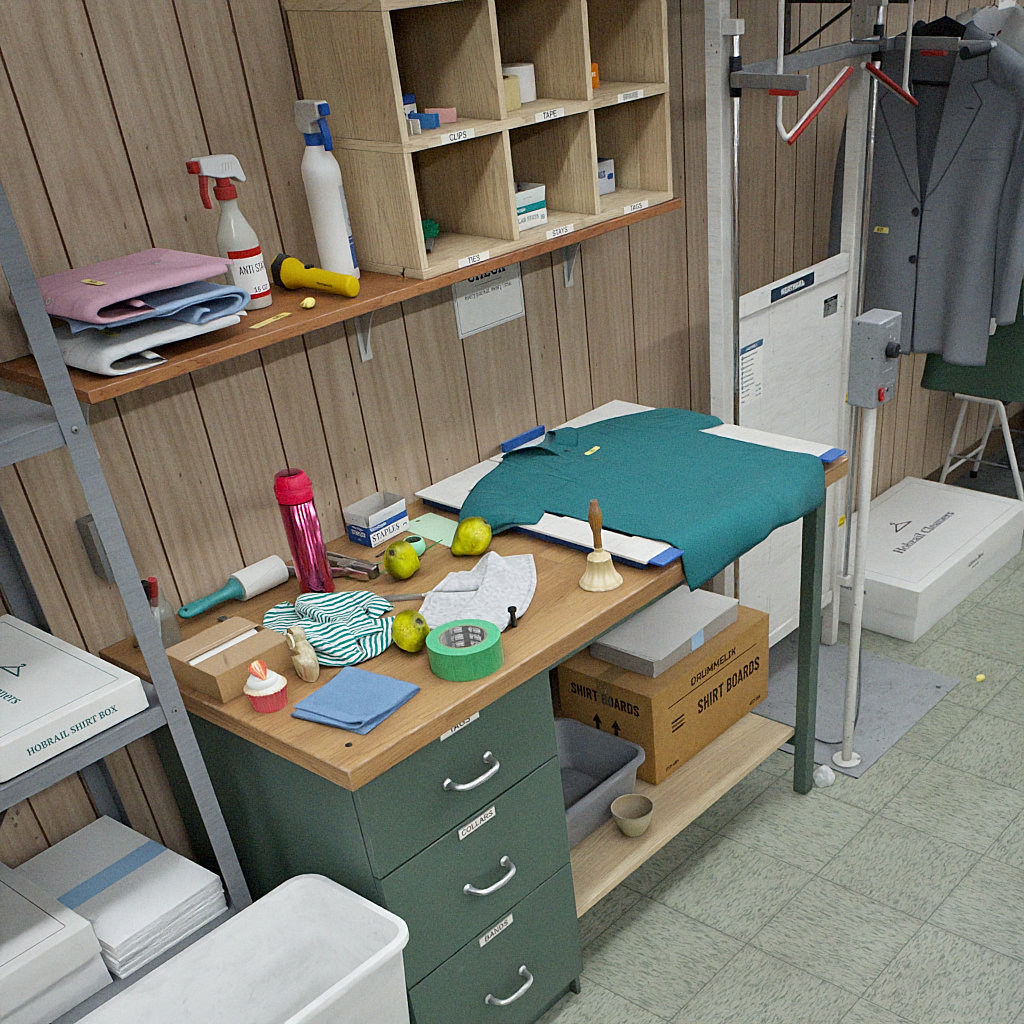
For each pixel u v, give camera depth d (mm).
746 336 2881
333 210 2055
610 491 2488
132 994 1843
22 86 1735
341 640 2057
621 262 2851
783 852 3041
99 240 1897
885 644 3828
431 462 2609
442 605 2178
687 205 2962
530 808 2258
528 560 2323
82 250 1882
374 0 1865
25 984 1852
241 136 2016
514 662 2029
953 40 2722
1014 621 3903
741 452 2621
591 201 2377
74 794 2218
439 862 2103
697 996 2665
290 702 1963
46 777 1718
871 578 3791
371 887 2029
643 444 2686
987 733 3411
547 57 2267
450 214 2307
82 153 1831
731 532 2351
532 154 2403
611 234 2790
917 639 3843
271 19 1984
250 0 1946
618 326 2924
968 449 4816
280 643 2017
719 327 2775
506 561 2326
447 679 1992
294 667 2052
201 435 2157
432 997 2231
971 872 2946
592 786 2949
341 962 2123
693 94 2836
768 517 2401
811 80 3168
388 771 1918
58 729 1714
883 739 3402
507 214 2224
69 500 2010
